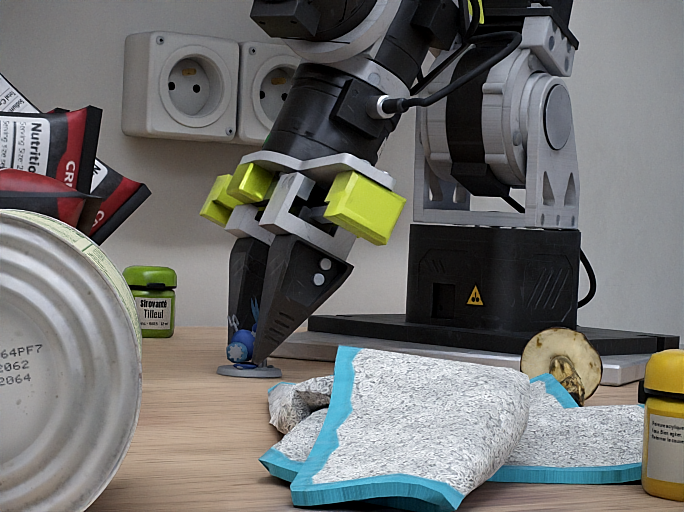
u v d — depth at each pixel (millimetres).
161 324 1009
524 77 925
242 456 534
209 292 1150
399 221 1240
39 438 367
